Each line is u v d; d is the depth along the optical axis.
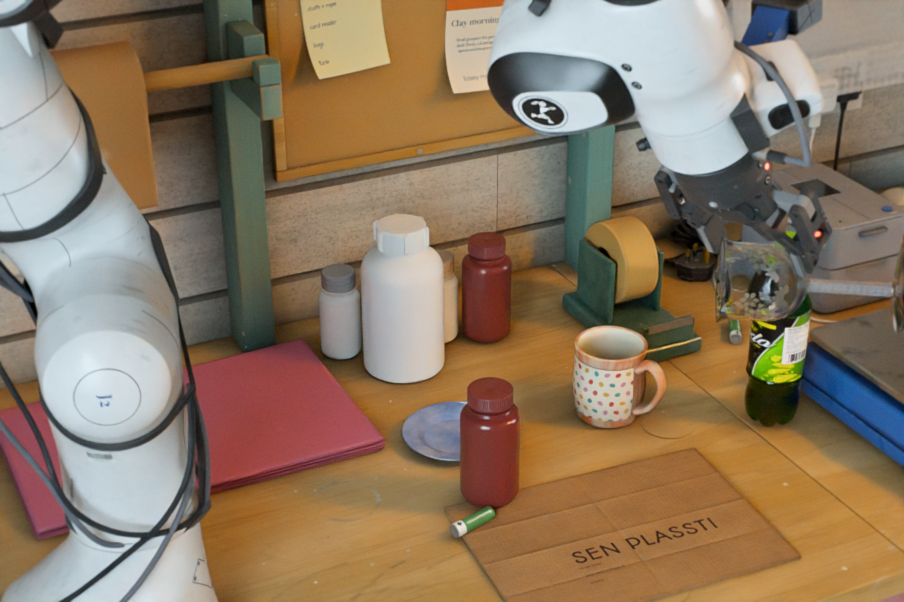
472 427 1.479
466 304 1.824
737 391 1.744
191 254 1.795
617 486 1.565
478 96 1.866
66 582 1.263
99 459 1.179
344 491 1.565
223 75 1.560
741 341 1.850
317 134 1.788
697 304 1.937
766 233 1.177
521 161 1.953
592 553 1.464
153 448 1.188
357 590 1.420
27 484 1.552
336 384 1.731
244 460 1.591
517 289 1.975
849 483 1.577
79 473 1.204
